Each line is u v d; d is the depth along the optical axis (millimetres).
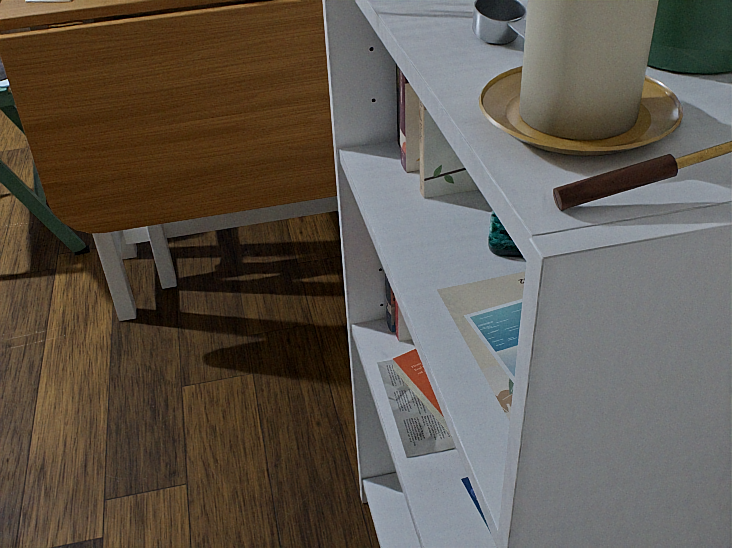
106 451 1523
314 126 1566
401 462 938
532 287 376
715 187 398
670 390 438
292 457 1492
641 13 393
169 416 1588
